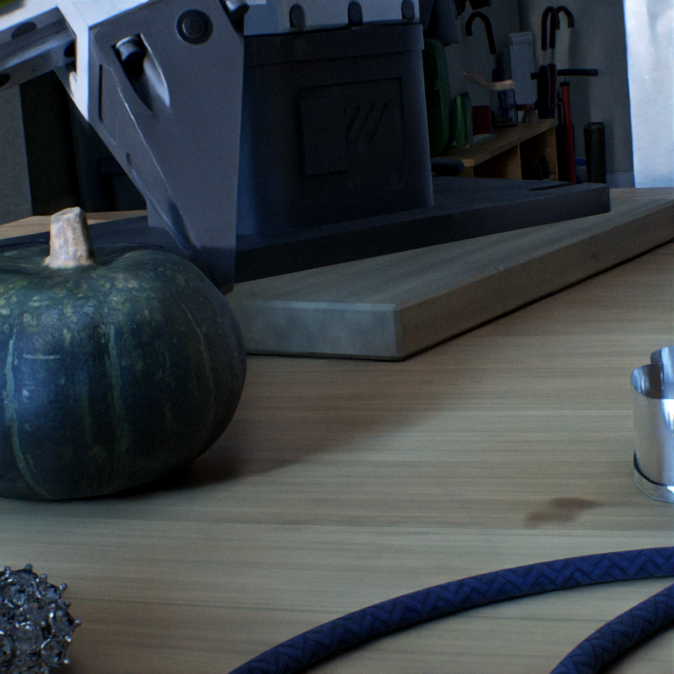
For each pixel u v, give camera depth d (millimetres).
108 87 347
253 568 269
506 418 356
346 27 539
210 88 347
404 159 541
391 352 423
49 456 295
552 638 227
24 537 295
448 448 335
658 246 590
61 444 294
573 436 336
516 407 365
